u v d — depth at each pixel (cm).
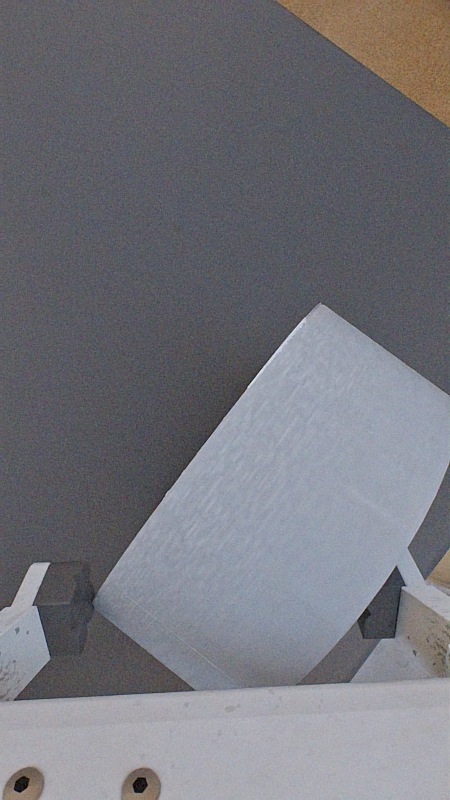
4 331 24.2
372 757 7.9
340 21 135.7
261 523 11.2
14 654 11.8
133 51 25.8
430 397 13.8
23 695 22.4
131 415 23.7
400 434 12.2
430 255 24.6
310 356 12.6
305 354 12.6
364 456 11.7
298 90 25.5
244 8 26.0
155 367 24.0
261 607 11.3
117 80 25.6
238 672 12.1
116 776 7.8
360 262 24.5
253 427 11.5
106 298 24.3
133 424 23.7
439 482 11.9
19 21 26.0
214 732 8.3
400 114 25.4
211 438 11.4
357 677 93.5
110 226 24.7
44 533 23.1
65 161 25.1
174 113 25.4
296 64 25.7
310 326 13.4
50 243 24.6
